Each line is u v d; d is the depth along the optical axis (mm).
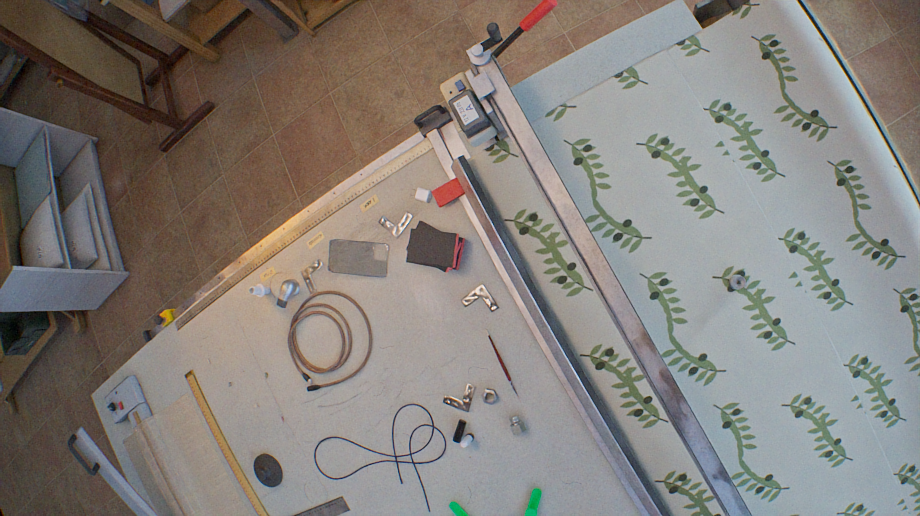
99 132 2189
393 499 1248
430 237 1196
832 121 1243
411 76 2197
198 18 2036
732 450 1256
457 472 1253
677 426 1080
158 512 1234
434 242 1195
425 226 1218
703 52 1305
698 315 1271
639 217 1282
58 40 1274
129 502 1008
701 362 1266
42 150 1711
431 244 1195
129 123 2191
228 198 2170
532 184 1287
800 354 1266
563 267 1277
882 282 1256
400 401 1261
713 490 1097
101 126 2191
